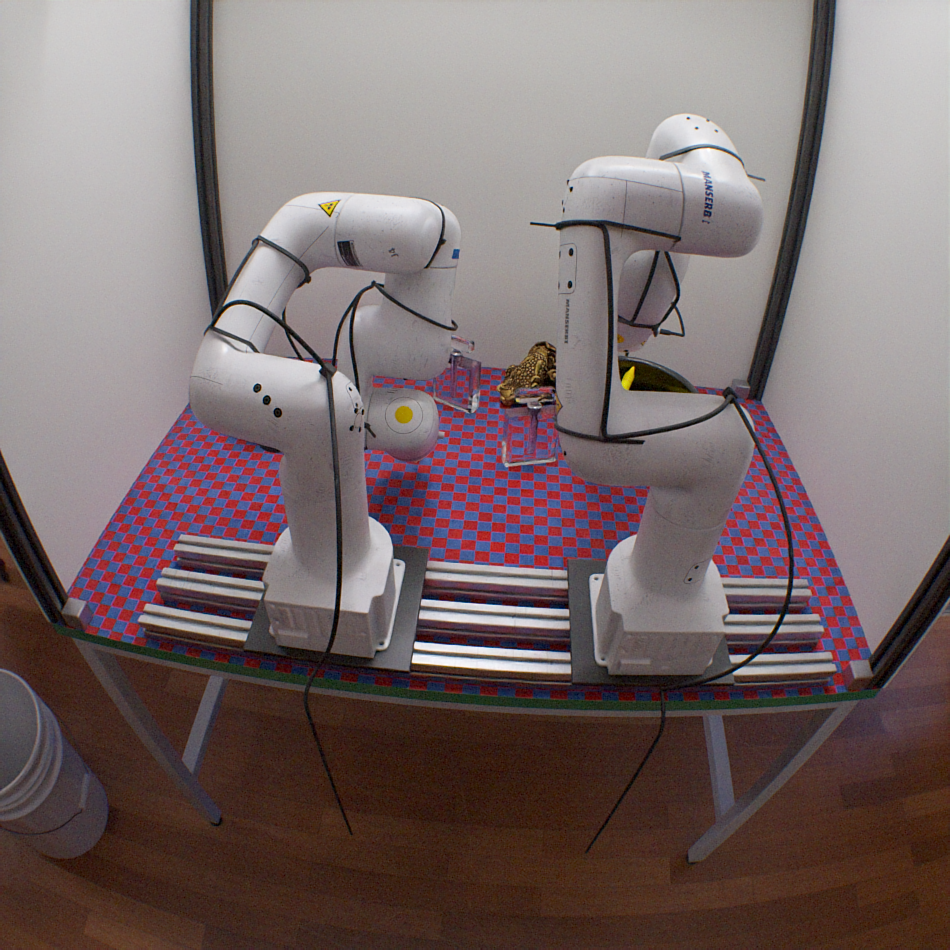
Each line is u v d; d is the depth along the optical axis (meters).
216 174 0.971
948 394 0.565
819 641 0.704
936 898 0.876
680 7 0.756
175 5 0.711
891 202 0.655
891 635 0.604
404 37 0.828
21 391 0.597
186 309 1.012
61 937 0.794
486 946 0.947
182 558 0.763
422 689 0.654
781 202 0.940
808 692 0.645
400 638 0.663
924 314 0.608
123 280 0.794
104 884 0.933
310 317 1.147
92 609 0.695
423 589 0.752
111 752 1.199
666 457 0.505
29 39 0.437
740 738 1.324
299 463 0.540
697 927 0.956
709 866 1.069
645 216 0.465
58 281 0.638
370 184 0.989
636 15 0.776
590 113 0.890
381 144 0.945
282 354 1.198
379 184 0.988
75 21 0.502
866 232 0.733
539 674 0.643
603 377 0.488
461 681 0.660
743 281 1.040
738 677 0.637
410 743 1.319
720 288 1.054
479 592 0.750
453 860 1.100
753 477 0.964
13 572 1.587
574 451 0.516
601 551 0.828
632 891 1.038
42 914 0.823
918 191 0.586
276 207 1.017
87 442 0.753
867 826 1.085
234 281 0.563
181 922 0.908
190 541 0.764
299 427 0.520
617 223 0.456
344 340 0.718
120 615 0.694
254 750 1.268
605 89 0.862
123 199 0.747
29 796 0.801
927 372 0.608
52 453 0.672
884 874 0.972
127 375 0.845
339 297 1.120
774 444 1.040
